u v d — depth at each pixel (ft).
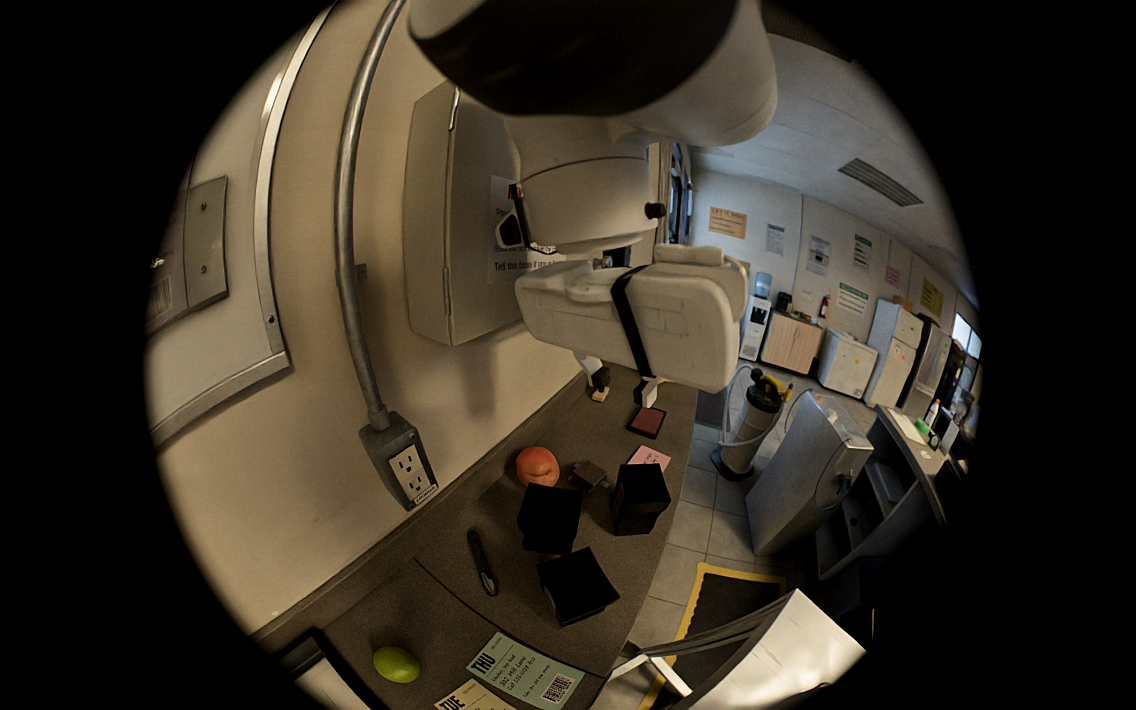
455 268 0.639
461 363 1.107
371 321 0.683
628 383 2.693
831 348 8.121
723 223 10.416
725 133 0.233
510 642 0.608
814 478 2.231
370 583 0.653
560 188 0.404
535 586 0.892
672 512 1.286
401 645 0.456
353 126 0.322
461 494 1.202
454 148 0.484
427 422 0.993
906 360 4.474
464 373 1.137
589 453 1.766
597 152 0.356
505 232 0.629
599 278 0.602
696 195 10.540
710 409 7.249
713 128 0.215
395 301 0.746
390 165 0.541
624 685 1.309
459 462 1.224
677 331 0.498
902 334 4.477
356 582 0.584
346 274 0.496
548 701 0.346
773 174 6.957
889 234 4.373
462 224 0.609
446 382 1.050
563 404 2.119
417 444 0.775
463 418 1.193
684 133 0.248
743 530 3.441
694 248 0.418
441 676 0.378
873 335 6.695
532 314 0.829
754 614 0.704
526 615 0.747
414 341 0.859
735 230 10.221
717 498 4.278
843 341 7.282
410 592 0.729
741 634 0.667
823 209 6.912
